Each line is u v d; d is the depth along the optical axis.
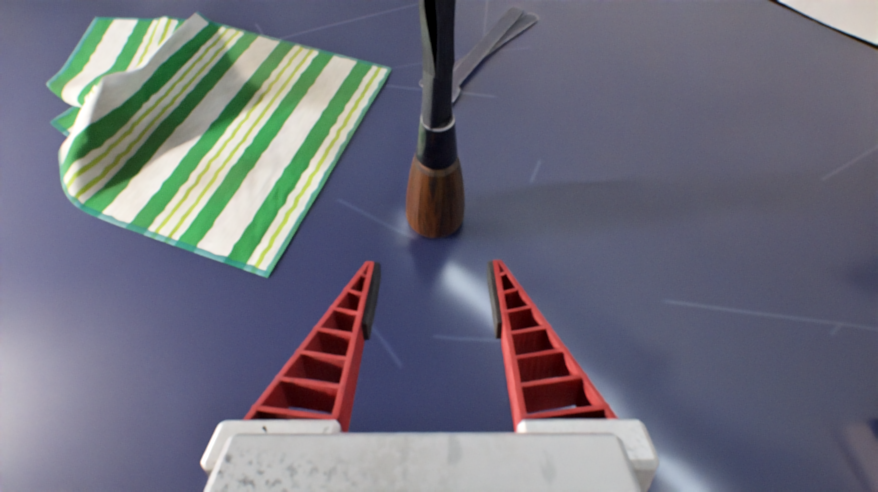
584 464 0.071
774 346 0.272
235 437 0.077
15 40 0.408
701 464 0.239
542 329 0.130
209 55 0.398
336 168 0.337
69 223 0.310
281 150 0.344
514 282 0.149
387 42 0.412
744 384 0.260
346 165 0.339
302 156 0.341
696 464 0.239
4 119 0.359
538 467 0.071
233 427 0.102
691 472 0.237
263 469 0.072
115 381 0.257
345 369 0.118
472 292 0.288
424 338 0.272
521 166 0.340
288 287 0.288
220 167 0.334
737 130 0.361
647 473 0.094
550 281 0.292
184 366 0.262
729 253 0.304
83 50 0.400
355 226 0.312
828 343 0.273
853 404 0.255
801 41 0.419
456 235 0.309
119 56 0.396
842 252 0.305
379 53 0.404
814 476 0.237
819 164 0.344
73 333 0.271
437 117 0.221
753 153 0.349
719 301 0.286
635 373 0.263
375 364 0.264
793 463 0.240
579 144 0.352
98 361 0.263
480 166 0.340
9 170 0.333
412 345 0.270
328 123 0.359
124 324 0.274
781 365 0.266
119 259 0.297
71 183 0.315
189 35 0.407
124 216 0.312
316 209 0.318
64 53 0.399
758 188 0.332
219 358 0.264
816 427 0.249
